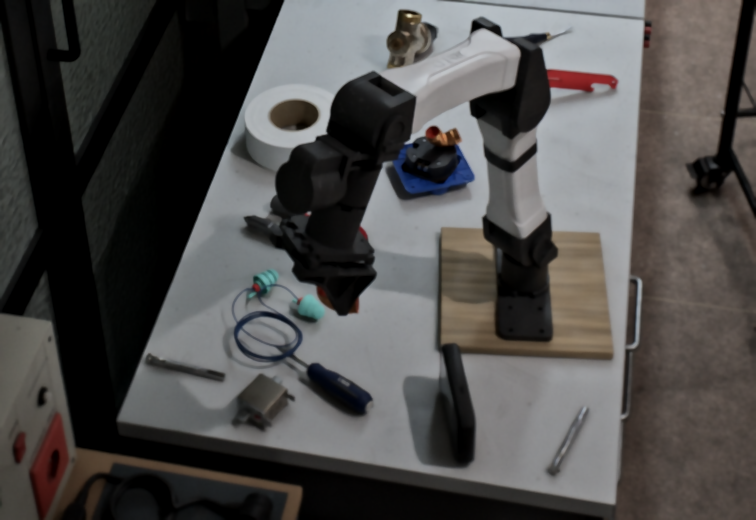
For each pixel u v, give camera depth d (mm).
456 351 1853
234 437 1868
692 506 2590
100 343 2584
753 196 3028
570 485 1786
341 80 2456
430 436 1855
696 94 3517
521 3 2612
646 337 2910
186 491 1711
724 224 3156
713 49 3657
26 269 2203
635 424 2739
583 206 2182
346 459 1833
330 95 2339
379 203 2208
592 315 1987
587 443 1835
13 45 2067
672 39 3699
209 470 1918
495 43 1715
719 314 2950
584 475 1797
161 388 1938
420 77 1635
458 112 2373
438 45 2522
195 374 1955
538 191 1899
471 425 1770
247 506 1649
